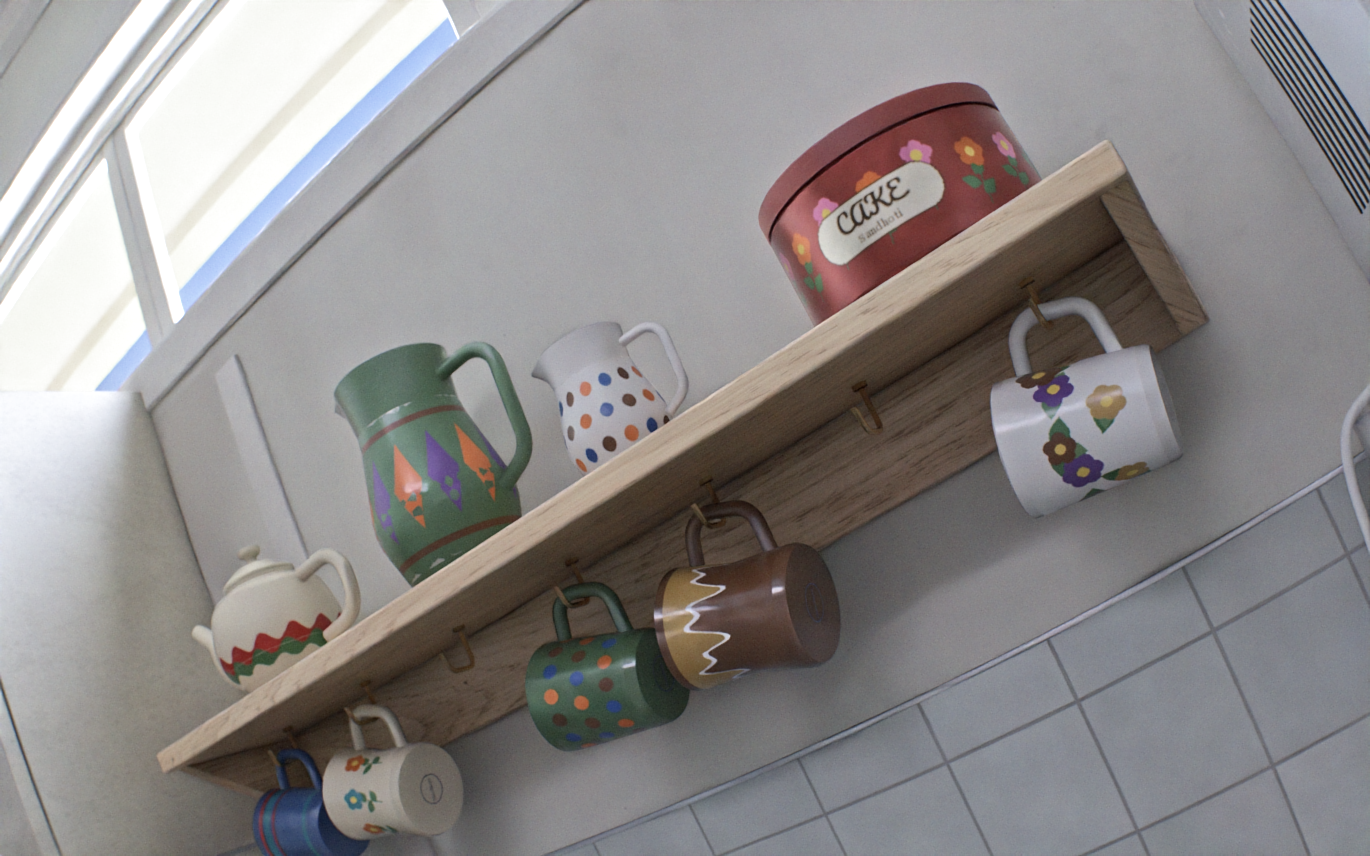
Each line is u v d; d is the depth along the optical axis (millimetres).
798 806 766
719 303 806
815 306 622
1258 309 629
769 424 663
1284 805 605
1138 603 657
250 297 1040
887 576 747
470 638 891
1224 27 561
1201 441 648
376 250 966
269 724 862
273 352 1032
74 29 1256
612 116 849
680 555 799
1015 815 692
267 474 1028
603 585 746
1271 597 616
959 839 710
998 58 707
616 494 647
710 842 799
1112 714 663
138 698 944
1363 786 580
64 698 873
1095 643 670
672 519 802
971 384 700
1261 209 627
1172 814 641
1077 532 686
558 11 866
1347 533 593
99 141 1327
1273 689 613
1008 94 704
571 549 740
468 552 698
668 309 826
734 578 674
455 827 929
